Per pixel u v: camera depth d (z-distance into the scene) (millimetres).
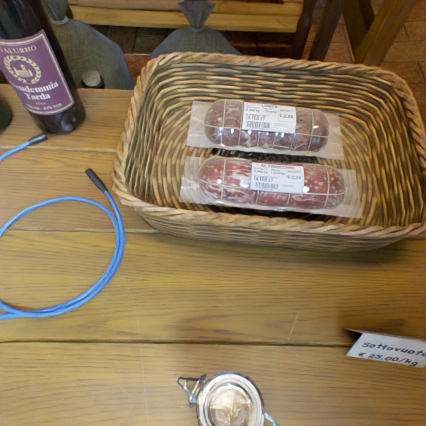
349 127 511
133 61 1633
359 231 333
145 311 371
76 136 494
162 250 408
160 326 364
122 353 349
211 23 1447
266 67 469
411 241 424
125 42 1703
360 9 624
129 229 421
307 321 371
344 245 376
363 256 412
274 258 407
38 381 335
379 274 401
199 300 379
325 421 325
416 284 396
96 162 471
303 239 368
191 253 407
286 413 327
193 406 328
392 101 456
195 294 382
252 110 433
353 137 501
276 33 1779
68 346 351
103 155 478
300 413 328
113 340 357
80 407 325
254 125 430
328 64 459
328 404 332
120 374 340
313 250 409
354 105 501
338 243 372
